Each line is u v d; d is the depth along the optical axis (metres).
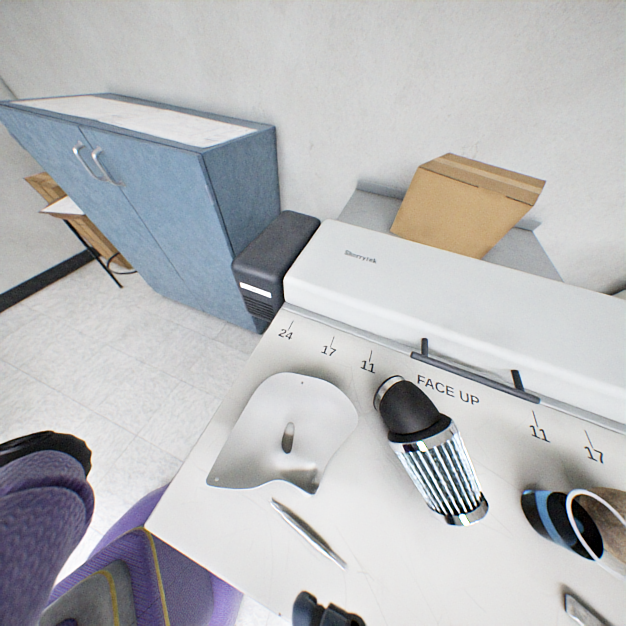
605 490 0.234
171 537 0.207
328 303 0.340
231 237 0.742
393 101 0.605
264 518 0.220
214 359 1.243
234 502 0.226
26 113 0.617
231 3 0.577
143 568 0.468
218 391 1.132
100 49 0.788
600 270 0.731
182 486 0.231
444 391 0.323
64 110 0.658
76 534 0.138
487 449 0.278
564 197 0.624
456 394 0.322
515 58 0.479
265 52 0.626
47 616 0.377
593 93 0.476
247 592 0.190
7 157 1.157
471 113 0.567
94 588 0.401
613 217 0.618
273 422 0.275
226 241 0.727
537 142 0.562
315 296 0.339
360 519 0.226
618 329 0.325
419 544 0.218
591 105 0.489
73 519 0.136
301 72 0.630
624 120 0.488
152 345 1.267
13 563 0.098
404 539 0.219
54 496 0.136
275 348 0.346
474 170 0.488
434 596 0.197
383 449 0.268
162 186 0.635
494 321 0.314
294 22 0.561
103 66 0.831
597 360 0.284
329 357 0.344
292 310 0.400
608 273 0.729
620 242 0.655
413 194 0.518
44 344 1.217
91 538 0.772
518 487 0.255
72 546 0.135
